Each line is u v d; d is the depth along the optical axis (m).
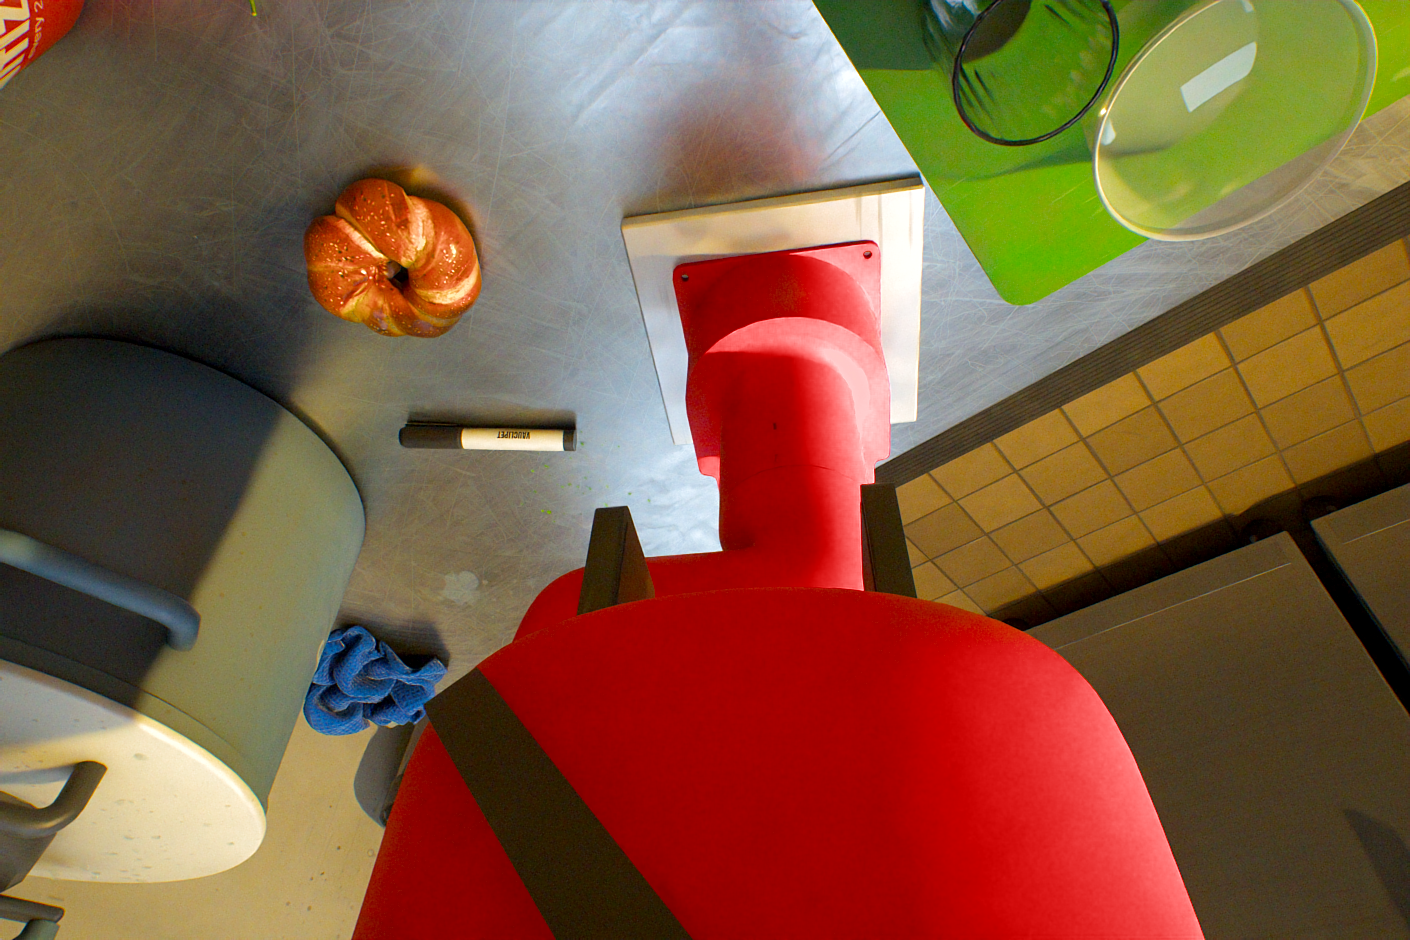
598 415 0.617
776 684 0.064
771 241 0.494
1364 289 1.510
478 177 0.487
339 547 0.642
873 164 0.474
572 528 0.710
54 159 0.488
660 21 0.424
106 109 0.466
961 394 0.592
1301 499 1.907
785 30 0.425
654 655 0.069
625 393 0.601
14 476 0.472
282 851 2.001
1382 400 1.692
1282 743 1.566
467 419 0.624
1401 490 1.677
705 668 0.066
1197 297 1.528
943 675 0.066
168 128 0.472
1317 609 1.657
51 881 1.646
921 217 0.480
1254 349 1.611
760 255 0.498
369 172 0.487
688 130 0.463
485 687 0.071
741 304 0.468
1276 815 1.508
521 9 0.422
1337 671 1.572
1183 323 1.569
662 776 0.060
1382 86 0.425
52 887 1.643
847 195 0.474
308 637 0.590
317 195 0.498
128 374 0.554
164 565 0.487
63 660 0.420
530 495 0.682
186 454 0.536
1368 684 1.527
